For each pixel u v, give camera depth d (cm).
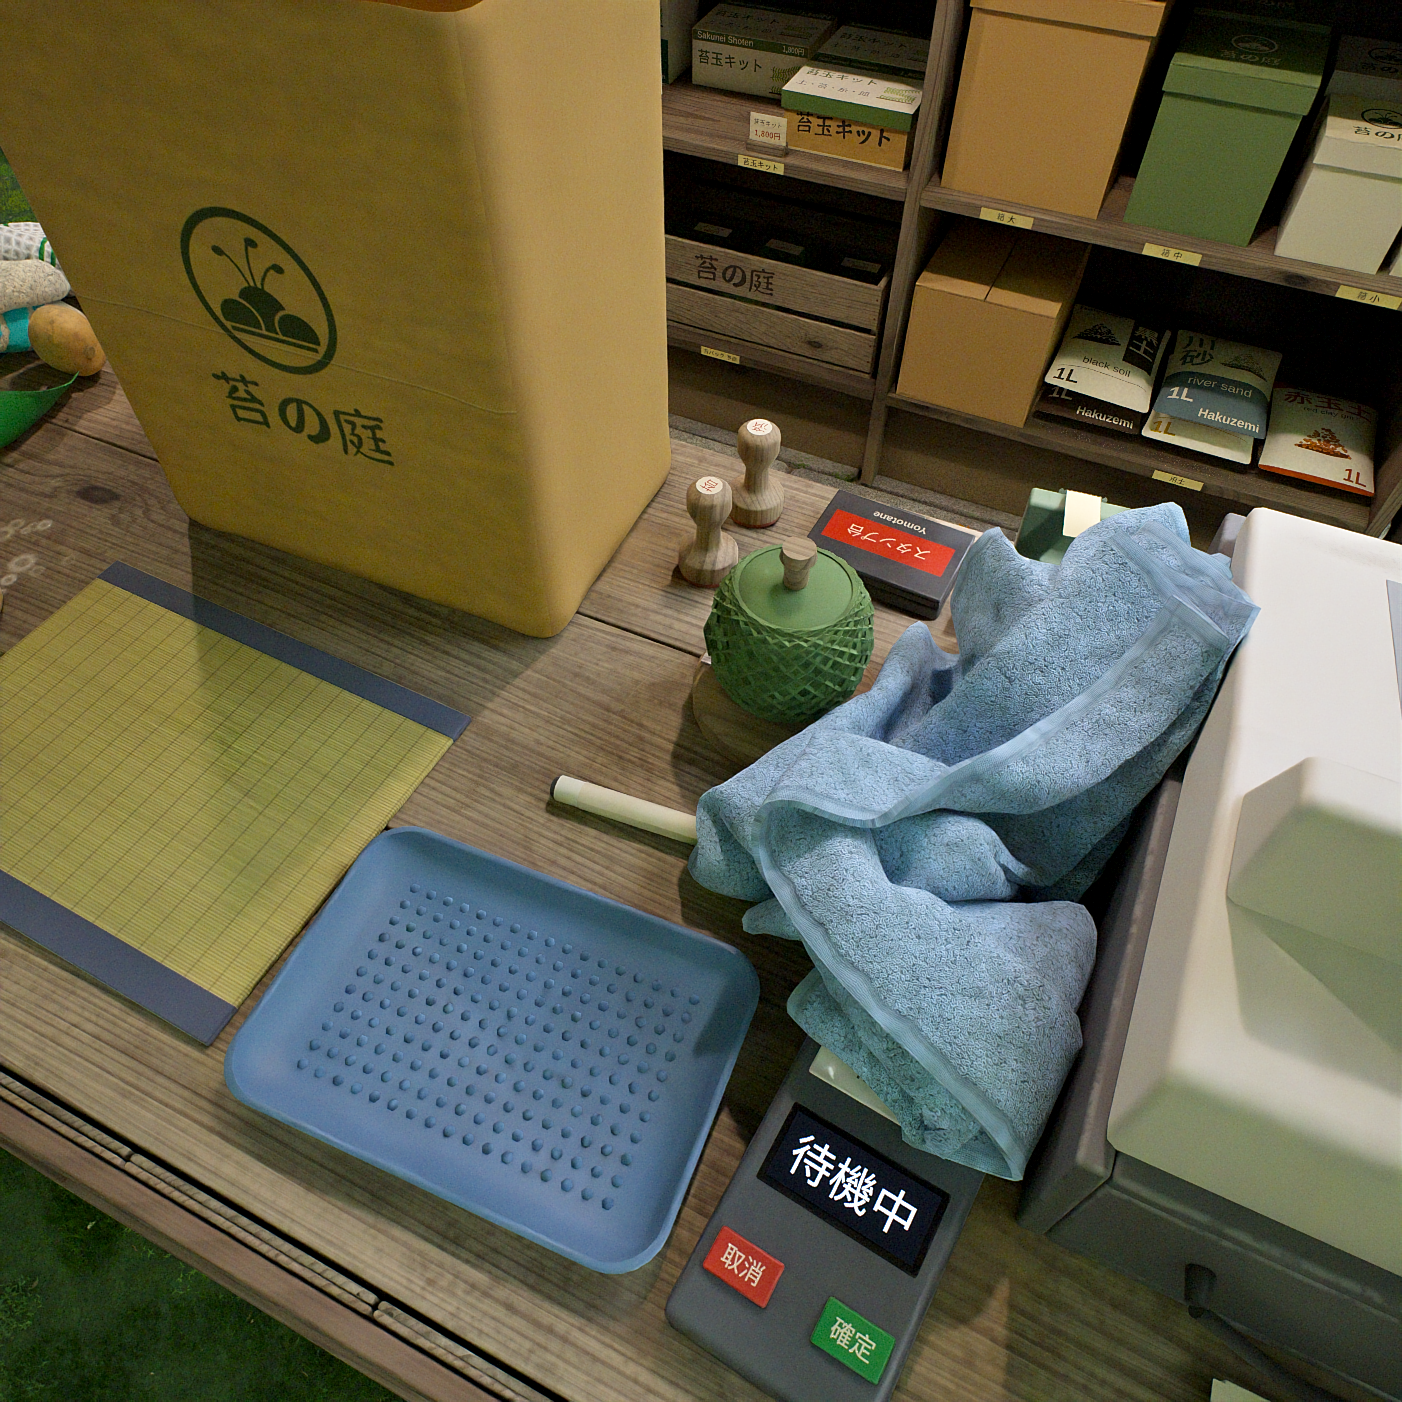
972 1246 41.0
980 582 52.2
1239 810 35.3
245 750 55.3
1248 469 167.8
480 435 49.7
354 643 60.5
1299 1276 33.1
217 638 60.2
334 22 37.3
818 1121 40.7
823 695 51.2
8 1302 112.9
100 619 61.1
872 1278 37.8
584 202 47.5
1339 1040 30.4
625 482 62.9
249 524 64.0
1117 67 133.4
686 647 60.3
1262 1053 30.2
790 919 45.0
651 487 66.5
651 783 54.5
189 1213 42.0
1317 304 185.3
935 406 178.2
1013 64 138.3
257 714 56.8
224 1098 44.6
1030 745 42.6
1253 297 188.9
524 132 41.2
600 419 56.6
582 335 51.5
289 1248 41.0
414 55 36.7
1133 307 199.6
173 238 48.6
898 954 39.1
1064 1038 38.7
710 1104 42.6
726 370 195.6
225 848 51.6
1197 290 191.9
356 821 52.6
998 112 143.2
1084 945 42.5
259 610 62.1
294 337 50.2
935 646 58.7
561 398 51.5
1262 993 31.3
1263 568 46.0
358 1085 44.3
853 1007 40.0
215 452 60.2
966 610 53.3
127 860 51.2
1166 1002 32.7
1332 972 31.7
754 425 62.4
